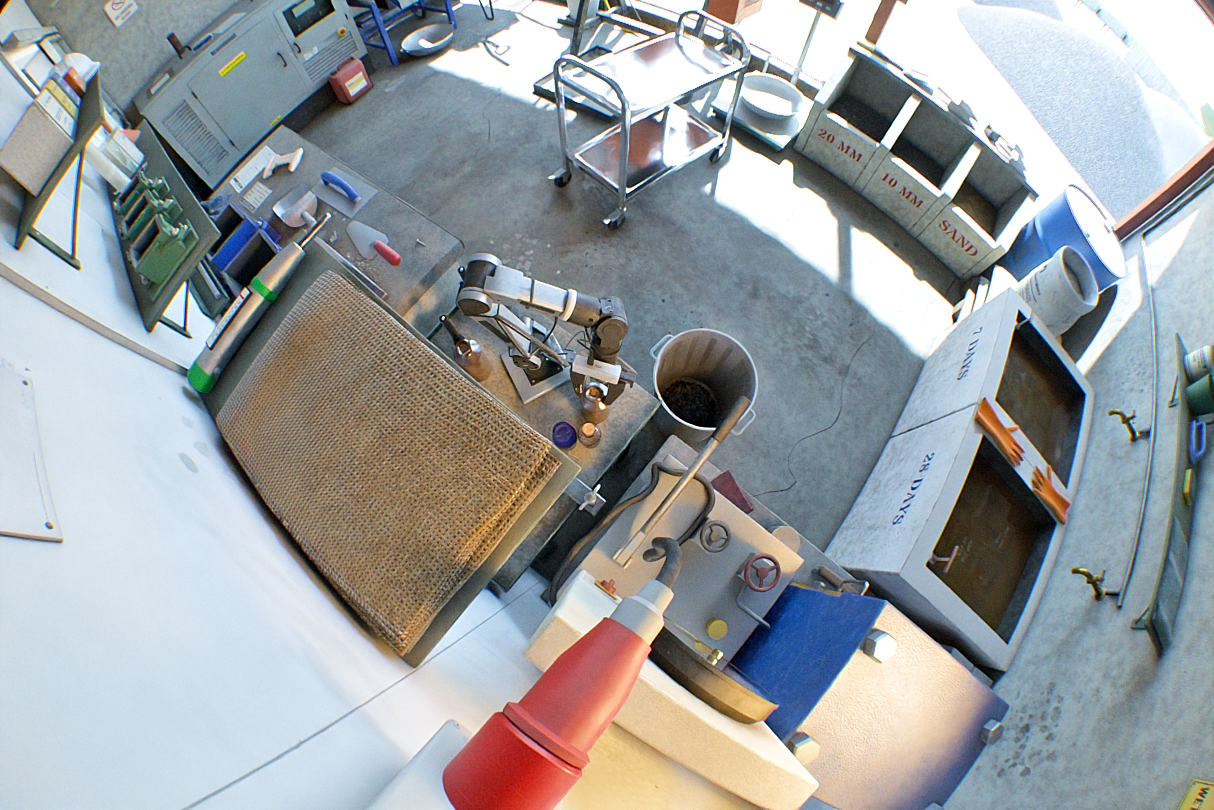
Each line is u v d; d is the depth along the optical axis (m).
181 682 0.186
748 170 2.213
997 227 1.819
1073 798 0.431
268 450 0.503
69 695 0.086
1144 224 1.076
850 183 2.191
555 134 2.261
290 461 0.501
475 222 2.115
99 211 0.520
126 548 0.223
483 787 0.222
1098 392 1.280
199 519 0.358
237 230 0.980
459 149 2.243
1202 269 0.606
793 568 0.963
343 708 0.322
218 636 0.261
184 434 0.444
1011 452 1.230
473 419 0.515
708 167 2.210
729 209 2.143
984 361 1.359
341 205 1.166
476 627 0.780
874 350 1.979
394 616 0.463
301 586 0.444
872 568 1.320
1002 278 1.710
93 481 0.224
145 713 0.136
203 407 0.552
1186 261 0.722
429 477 0.500
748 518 0.989
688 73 1.534
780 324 1.998
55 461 0.182
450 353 1.191
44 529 0.135
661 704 0.408
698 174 2.196
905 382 1.945
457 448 0.507
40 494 0.145
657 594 0.335
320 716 0.288
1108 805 0.299
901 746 0.552
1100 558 0.905
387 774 0.284
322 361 0.531
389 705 0.382
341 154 2.275
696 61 1.560
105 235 0.508
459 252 1.158
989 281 1.863
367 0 2.320
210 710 0.191
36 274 0.227
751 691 0.470
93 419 0.266
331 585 0.507
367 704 0.356
